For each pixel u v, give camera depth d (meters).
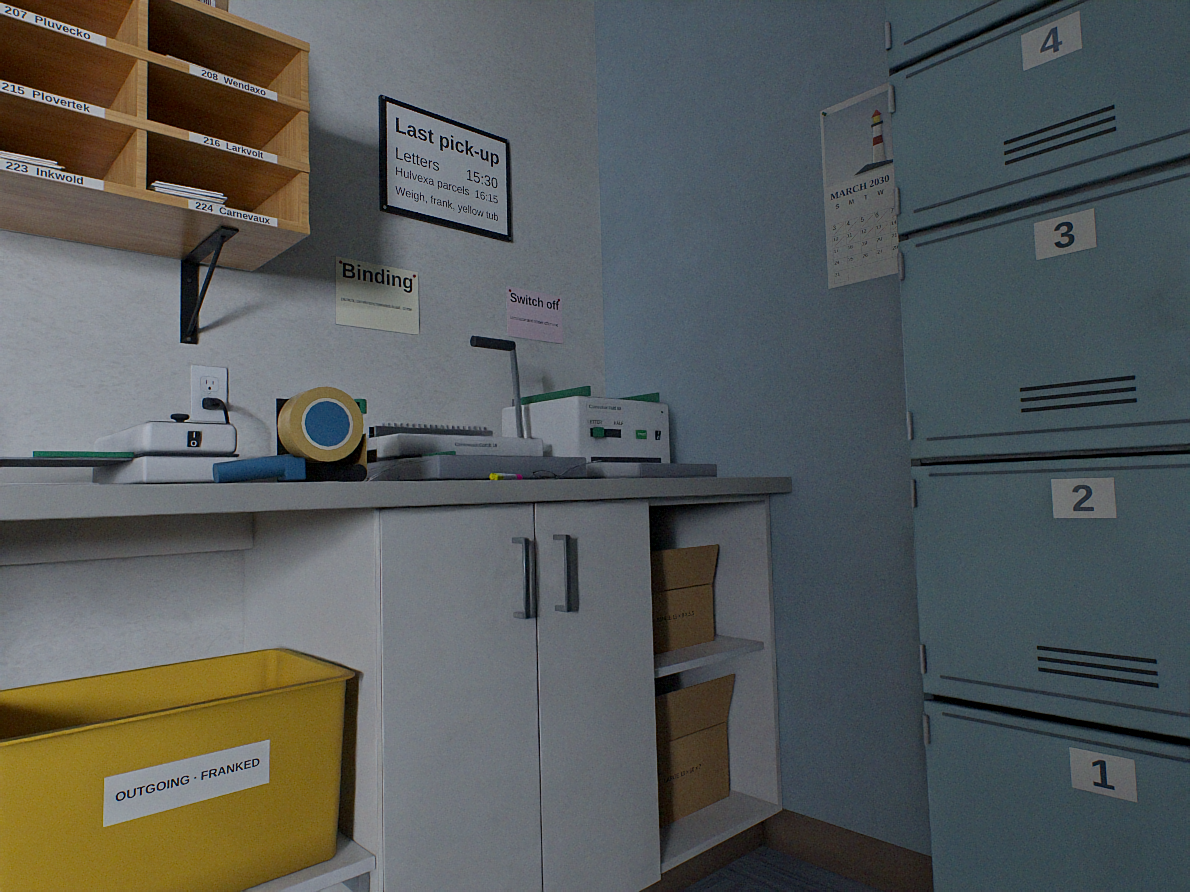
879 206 1.725
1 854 0.886
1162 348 0.921
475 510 1.302
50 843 0.917
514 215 2.173
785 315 1.901
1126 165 0.952
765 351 1.941
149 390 1.521
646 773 1.532
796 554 1.861
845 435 1.774
